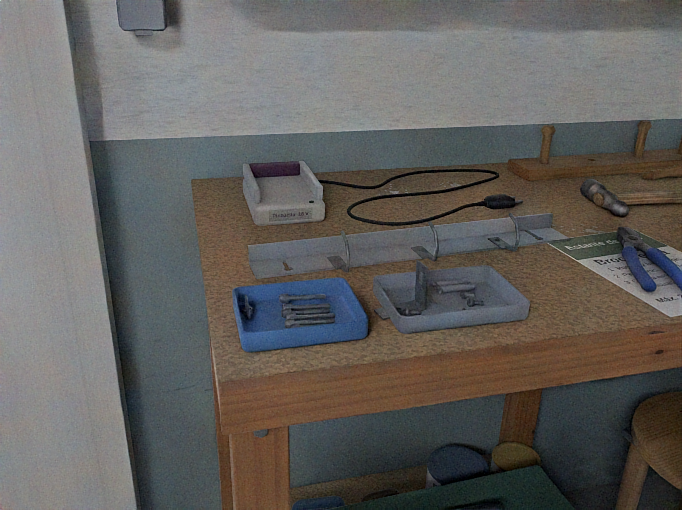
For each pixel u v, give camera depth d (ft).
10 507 3.758
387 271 2.418
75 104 2.968
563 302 2.216
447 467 4.223
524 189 3.393
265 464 2.001
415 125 3.646
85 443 3.712
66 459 3.723
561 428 4.960
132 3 2.873
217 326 2.017
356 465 4.576
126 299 3.626
